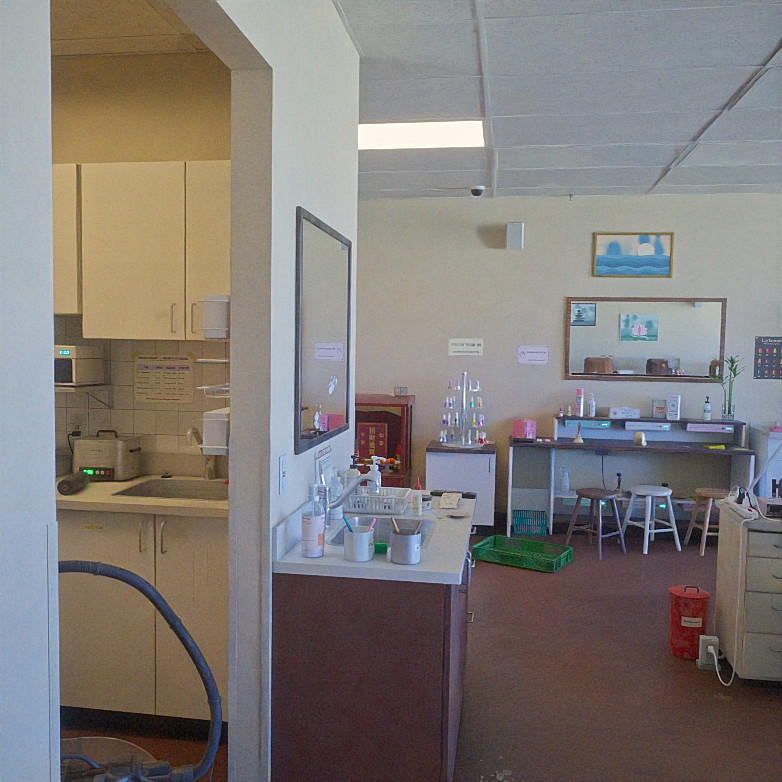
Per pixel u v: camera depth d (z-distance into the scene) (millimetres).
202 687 2758
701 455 6065
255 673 2182
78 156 3319
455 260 6277
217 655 2741
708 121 4072
